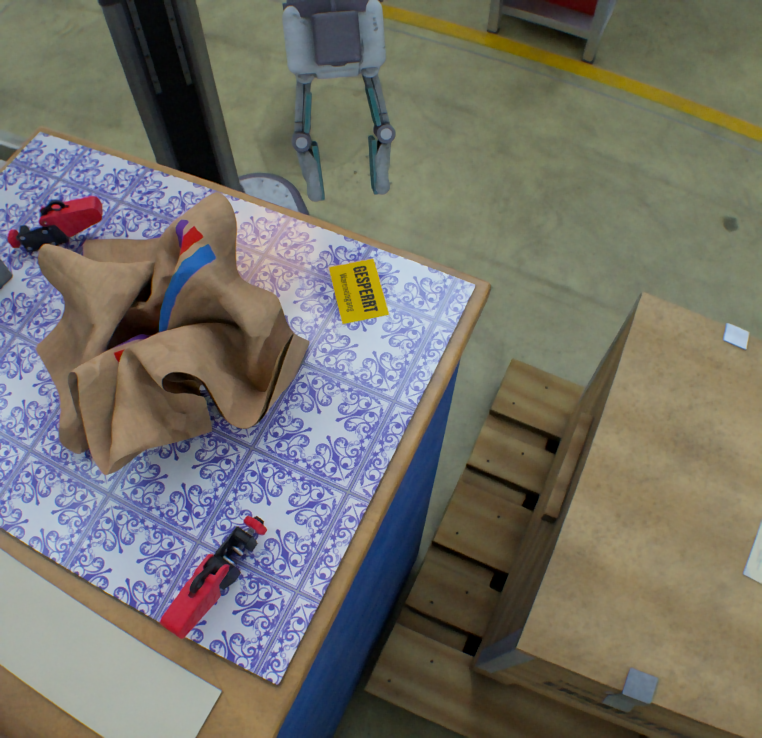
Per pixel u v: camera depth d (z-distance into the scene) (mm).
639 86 2250
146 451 516
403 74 2252
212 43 2339
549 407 1532
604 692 855
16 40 2393
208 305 519
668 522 905
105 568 474
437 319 571
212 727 429
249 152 2078
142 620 461
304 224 616
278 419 529
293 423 528
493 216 1964
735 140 2143
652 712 852
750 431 967
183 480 506
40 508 493
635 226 1957
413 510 888
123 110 2179
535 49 2328
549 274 1873
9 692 433
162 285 516
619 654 825
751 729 776
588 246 1919
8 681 437
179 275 485
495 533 1401
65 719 427
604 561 881
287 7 454
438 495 1586
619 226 1956
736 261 1906
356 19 440
